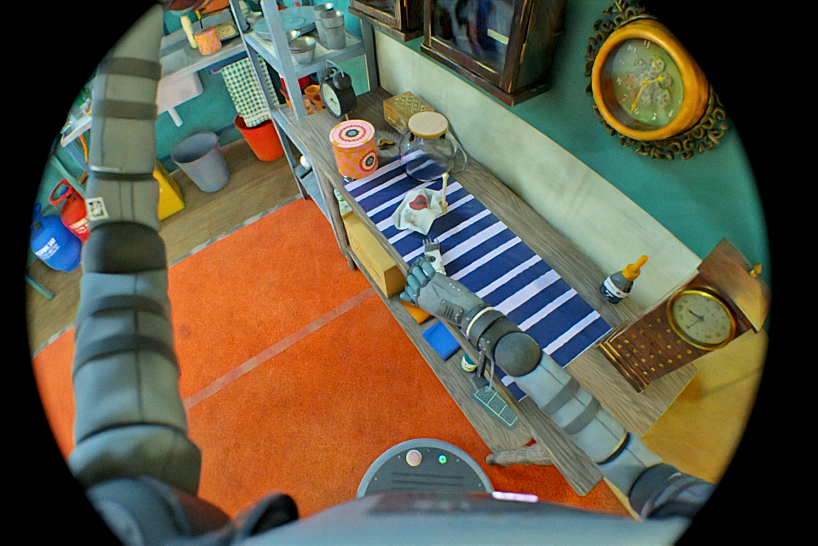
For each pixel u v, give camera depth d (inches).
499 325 18.37
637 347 19.50
